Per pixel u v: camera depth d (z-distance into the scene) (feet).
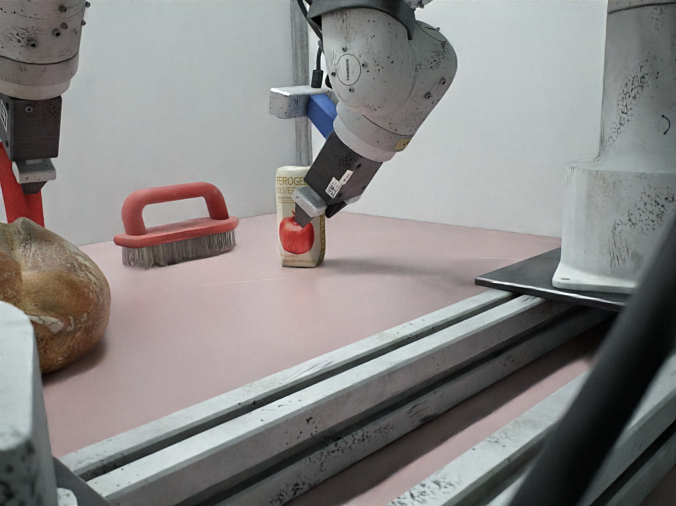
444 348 1.147
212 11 3.112
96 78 2.759
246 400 0.949
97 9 2.723
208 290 2.043
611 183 1.345
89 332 1.462
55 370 1.405
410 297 1.903
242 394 0.968
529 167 2.711
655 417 0.886
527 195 2.740
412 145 3.114
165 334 1.647
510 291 1.454
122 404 1.255
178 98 3.045
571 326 1.508
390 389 1.052
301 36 3.435
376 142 1.972
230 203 3.334
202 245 2.493
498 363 1.290
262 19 3.323
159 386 1.333
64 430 1.158
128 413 1.217
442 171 3.019
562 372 1.343
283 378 1.021
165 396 1.285
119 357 1.500
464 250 2.497
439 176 3.036
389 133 1.955
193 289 2.059
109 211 2.878
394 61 1.721
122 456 0.812
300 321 1.717
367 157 2.024
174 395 1.289
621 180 1.327
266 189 3.488
